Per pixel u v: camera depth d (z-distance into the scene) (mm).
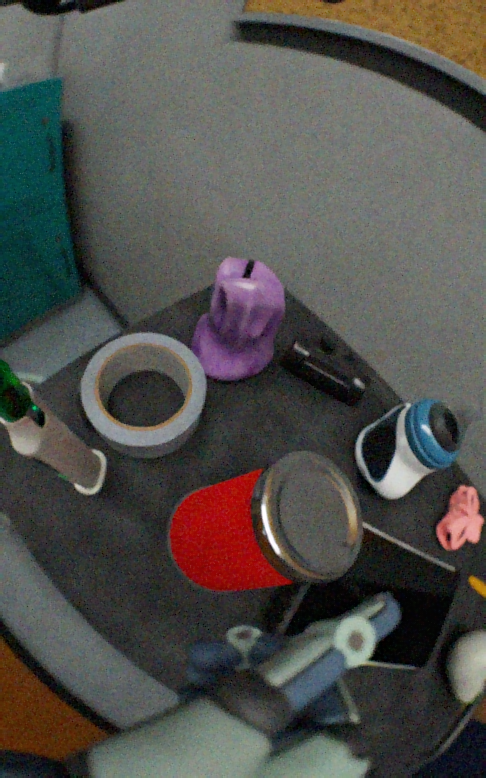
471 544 288
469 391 338
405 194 254
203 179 438
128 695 509
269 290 225
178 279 696
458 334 311
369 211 301
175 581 196
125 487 223
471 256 243
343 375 304
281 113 269
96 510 205
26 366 992
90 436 233
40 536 175
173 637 169
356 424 326
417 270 306
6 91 223
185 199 501
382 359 427
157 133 418
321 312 460
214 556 138
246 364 285
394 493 240
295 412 309
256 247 468
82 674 500
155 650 158
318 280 426
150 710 492
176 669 152
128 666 585
